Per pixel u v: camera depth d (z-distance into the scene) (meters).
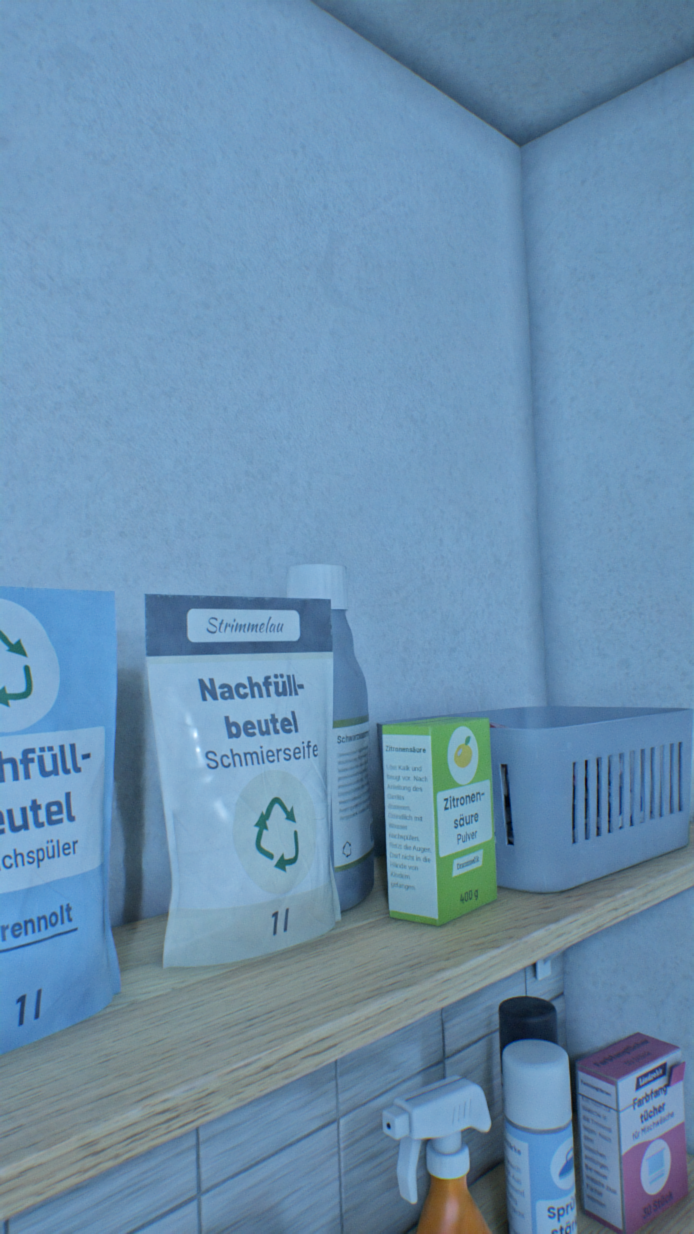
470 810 0.651
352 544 0.859
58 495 0.642
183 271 0.735
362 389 0.884
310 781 0.601
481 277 1.045
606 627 1.034
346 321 0.873
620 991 1.017
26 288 0.634
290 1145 0.754
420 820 0.621
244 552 0.763
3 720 0.456
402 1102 0.650
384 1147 0.832
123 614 0.674
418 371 0.949
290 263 0.823
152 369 0.707
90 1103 0.380
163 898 0.684
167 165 0.730
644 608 1.000
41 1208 0.595
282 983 0.514
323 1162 0.777
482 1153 0.936
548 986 1.043
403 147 0.954
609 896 0.673
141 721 0.680
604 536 1.036
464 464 0.998
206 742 0.561
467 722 0.657
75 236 0.665
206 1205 0.688
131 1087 0.393
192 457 0.730
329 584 0.687
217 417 0.751
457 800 0.638
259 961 0.554
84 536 0.655
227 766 0.564
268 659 0.606
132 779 0.671
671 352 0.981
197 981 0.523
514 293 1.094
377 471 0.892
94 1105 0.378
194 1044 0.435
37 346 0.638
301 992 0.499
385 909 0.660
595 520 1.045
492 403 1.045
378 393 0.900
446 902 0.620
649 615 0.996
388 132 0.938
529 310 1.113
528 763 0.684
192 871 0.554
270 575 0.782
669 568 0.980
